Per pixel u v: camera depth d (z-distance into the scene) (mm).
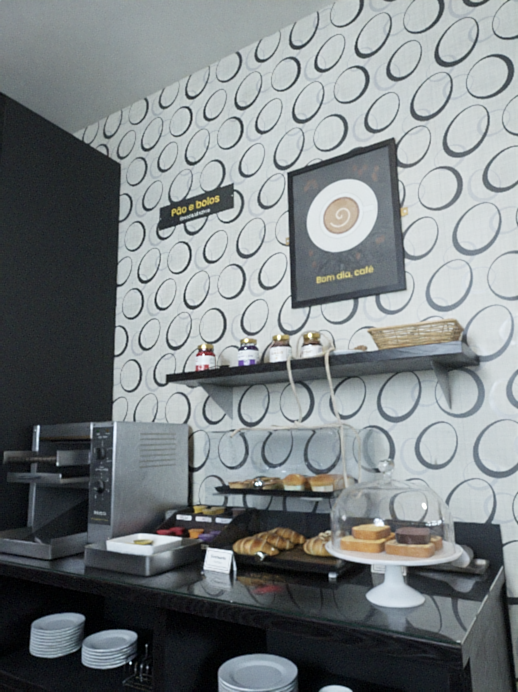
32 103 2415
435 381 1490
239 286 1926
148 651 1673
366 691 1380
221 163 2070
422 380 1510
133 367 2162
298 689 1398
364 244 1664
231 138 2062
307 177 1823
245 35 2035
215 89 2152
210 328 1971
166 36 2033
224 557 1310
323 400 1671
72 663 1593
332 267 1714
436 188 1576
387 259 1614
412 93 1667
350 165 1736
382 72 1738
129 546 1356
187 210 2128
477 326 1451
